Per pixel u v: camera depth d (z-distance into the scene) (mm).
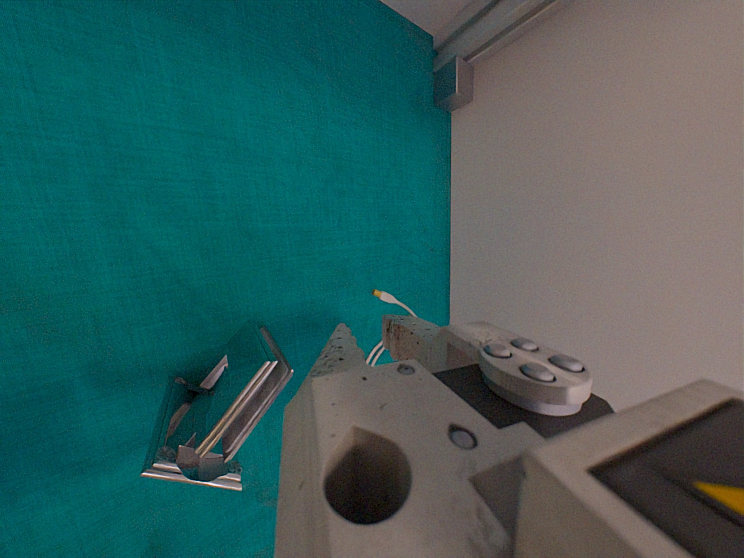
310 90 213
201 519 199
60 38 131
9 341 132
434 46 291
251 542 227
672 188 184
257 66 187
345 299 260
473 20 255
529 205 265
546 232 256
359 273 267
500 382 50
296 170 213
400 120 277
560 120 233
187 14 160
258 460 222
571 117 226
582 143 222
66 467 150
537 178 255
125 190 152
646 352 207
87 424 154
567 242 242
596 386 239
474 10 247
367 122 251
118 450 164
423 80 291
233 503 213
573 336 249
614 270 216
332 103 226
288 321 224
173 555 190
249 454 217
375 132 259
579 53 216
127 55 146
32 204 132
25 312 134
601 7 201
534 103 248
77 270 144
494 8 240
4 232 127
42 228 135
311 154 220
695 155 173
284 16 194
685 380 192
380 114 260
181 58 161
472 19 254
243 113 185
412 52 276
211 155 176
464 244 340
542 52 237
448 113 325
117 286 155
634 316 210
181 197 168
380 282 287
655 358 204
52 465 147
